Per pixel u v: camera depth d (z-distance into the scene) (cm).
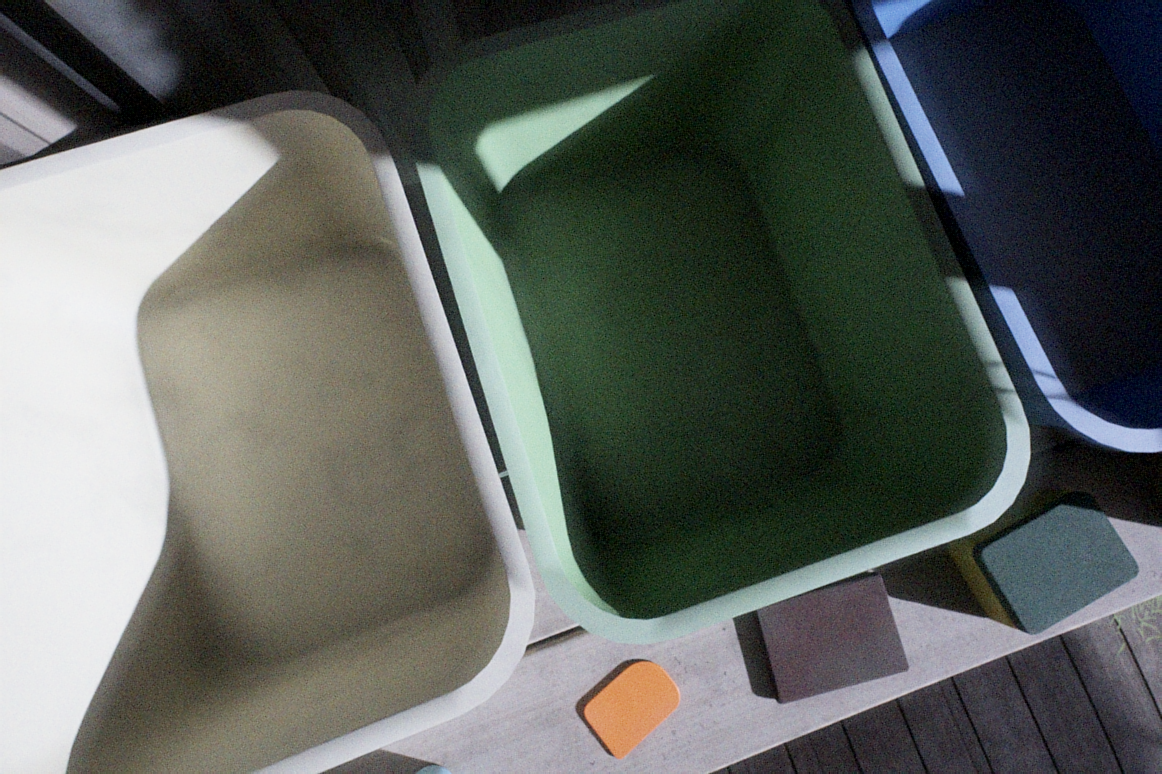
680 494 37.5
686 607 25.2
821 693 35.6
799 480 37.8
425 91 28.7
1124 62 38.8
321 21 36.0
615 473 37.7
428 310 26.9
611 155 40.4
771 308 39.7
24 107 29.5
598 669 36.1
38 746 25.2
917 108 29.2
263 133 29.2
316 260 39.4
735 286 39.9
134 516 33.6
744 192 41.0
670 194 40.8
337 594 36.0
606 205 40.5
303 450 37.4
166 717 30.3
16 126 28.5
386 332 38.7
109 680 29.1
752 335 39.3
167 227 32.9
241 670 35.0
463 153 33.1
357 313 38.9
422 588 36.2
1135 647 119.5
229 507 36.7
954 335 28.2
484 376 26.5
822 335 38.5
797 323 39.6
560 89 32.9
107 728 28.0
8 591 26.3
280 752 24.5
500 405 26.3
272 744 25.6
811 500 34.3
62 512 29.8
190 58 35.5
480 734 35.4
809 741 115.0
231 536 36.4
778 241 40.1
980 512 26.1
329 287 39.1
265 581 36.0
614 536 36.7
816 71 32.0
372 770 34.9
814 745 114.9
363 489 37.1
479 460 25.9
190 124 28.1
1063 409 27.0
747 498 37.5
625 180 40.9
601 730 35.3
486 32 41.3
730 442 38.2
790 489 37.4
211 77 37.2
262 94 40.8
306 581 36.1
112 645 29.8
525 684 35.9
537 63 30.6
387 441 37.6
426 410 38.0
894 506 29.2
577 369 38.7
